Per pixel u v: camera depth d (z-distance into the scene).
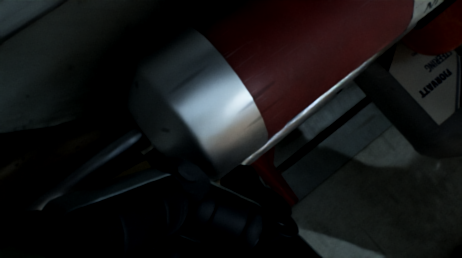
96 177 0.142
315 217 0.741
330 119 0.778
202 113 0.128
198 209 0.116
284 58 0.136
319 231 0.734
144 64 0.134
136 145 0.144
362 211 0.743
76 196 0.088
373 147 0.774
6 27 0.075
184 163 0.125
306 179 0.753
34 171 0.175
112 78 0.154
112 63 0.145
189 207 0.116
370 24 0.145
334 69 0.147
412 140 0.407
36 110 0.137
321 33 0.138
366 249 0.726
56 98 0.140
